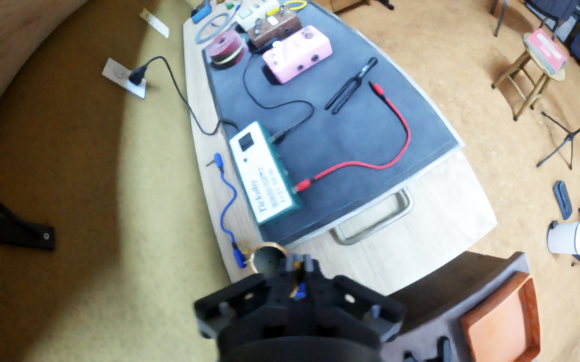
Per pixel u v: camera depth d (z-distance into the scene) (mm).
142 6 458
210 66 462
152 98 382
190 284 269
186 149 432
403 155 246
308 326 87
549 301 343
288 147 316
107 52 270
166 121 402
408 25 1089
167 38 563
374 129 269
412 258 241
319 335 79
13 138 79
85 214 165
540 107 576
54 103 146
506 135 715
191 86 533
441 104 925
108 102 255
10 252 55
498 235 664
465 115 853
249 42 424
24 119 96
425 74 991
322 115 305
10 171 73
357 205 261
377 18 1204
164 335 180
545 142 553
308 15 373
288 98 337
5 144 67
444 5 979
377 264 259
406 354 173
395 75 270
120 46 315
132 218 233
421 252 238
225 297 108
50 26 101
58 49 146
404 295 328
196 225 352
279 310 90
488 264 207
